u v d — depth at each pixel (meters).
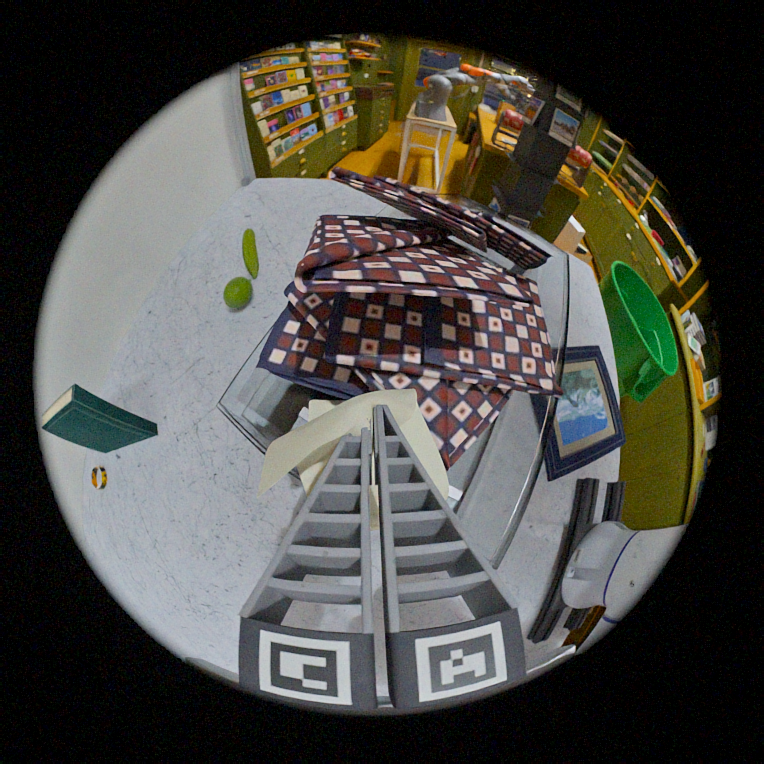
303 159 1.536
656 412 0.928
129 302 0.444
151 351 0.449
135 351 0.445
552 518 0.382
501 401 0.176
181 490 0.358
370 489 0.136
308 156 1.590
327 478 0.068
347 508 0.070
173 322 0.479
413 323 0.166
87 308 0.300
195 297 0.505
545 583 0.328
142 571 0.265
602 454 0.418
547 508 0.390
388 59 1.783
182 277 0.528
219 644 0.232
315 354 0.186
